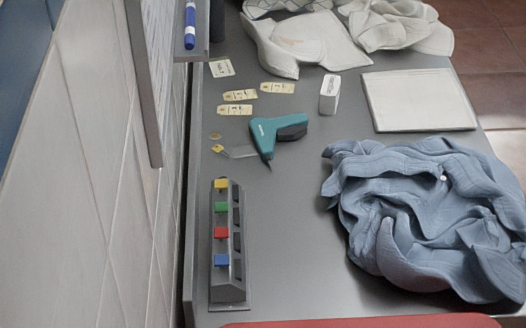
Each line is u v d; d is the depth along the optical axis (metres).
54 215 0.399
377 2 1.765
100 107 0.545
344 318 1.017
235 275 1.102
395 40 1.670
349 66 1.638
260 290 1.139
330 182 1.269
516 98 2.985
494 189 1.148
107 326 0.537
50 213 0.391
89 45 0.513
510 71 3.146
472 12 3.571
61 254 0.411
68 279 0.425
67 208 0.430
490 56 3.246
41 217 0.373
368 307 1.108
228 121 1.492
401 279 1.078
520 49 3.288
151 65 0.788
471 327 1.000
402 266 1.060
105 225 0.545
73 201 0.446
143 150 0.778
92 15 0.528
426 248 1.164
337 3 1.862
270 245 1.215
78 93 0.471
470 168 1.192
